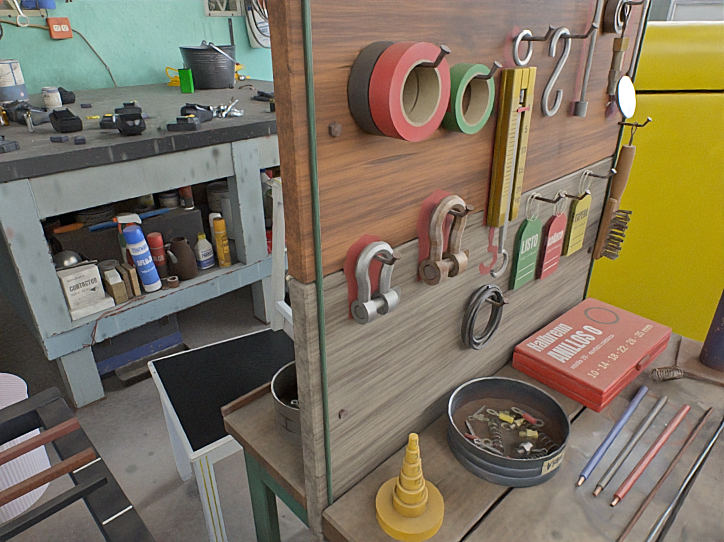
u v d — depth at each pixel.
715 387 0.633
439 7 0.373
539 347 0.654
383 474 0.515
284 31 0.296
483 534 0.454
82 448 0.695
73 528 1.459
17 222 1.546
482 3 0.406
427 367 0.534
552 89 0.530
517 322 0.664
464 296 0.541
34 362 2.169
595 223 0.749
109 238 2.096
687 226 1.221
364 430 0.487
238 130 1.953
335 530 0.466
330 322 0.401
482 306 0.578
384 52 0.320
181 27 3.266
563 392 0.620
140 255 1.919
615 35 0.594
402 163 0.400
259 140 2.056
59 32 2.774
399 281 0.449
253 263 2.232
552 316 0.748
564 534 0.454
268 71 3.805
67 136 1.705
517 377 0.653
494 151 0.482
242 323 2.439
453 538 0.451
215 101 2.521
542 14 0.472
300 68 0.306
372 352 0.455
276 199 1.394
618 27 0.564
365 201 0.385
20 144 1.666
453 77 0.394
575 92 0.568
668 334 0.689
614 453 0.535
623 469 0.519
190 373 1.372
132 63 3.132
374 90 0.319
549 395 0.562
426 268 0.453
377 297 0.422
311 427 0.434
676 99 1.091
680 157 1.147
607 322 0.707
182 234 2.282
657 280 1.283
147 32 3.135
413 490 0.449
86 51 2.940
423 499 0.457
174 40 3.262
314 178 0.337
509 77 0.448
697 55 1.053
